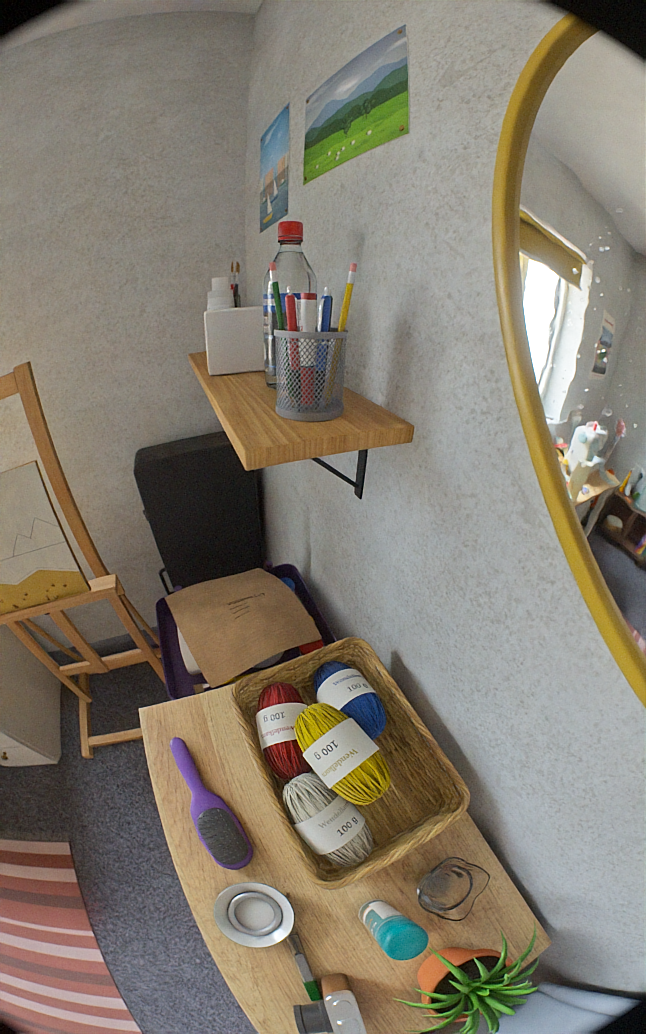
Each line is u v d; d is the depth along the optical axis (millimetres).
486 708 324
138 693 1315
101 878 605
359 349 409
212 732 460
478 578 314
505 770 292
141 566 1254
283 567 907
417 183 200
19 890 387
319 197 350
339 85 168
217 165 518
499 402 237
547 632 235
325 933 210
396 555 460
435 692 427
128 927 459
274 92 278
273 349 406
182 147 440
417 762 411
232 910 226
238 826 334
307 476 723
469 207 171
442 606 382
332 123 231
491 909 199
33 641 889
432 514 365
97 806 857
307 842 290
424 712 465
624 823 118
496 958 101
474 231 182
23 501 592
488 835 316
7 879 400
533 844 227
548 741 231
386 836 327
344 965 162
